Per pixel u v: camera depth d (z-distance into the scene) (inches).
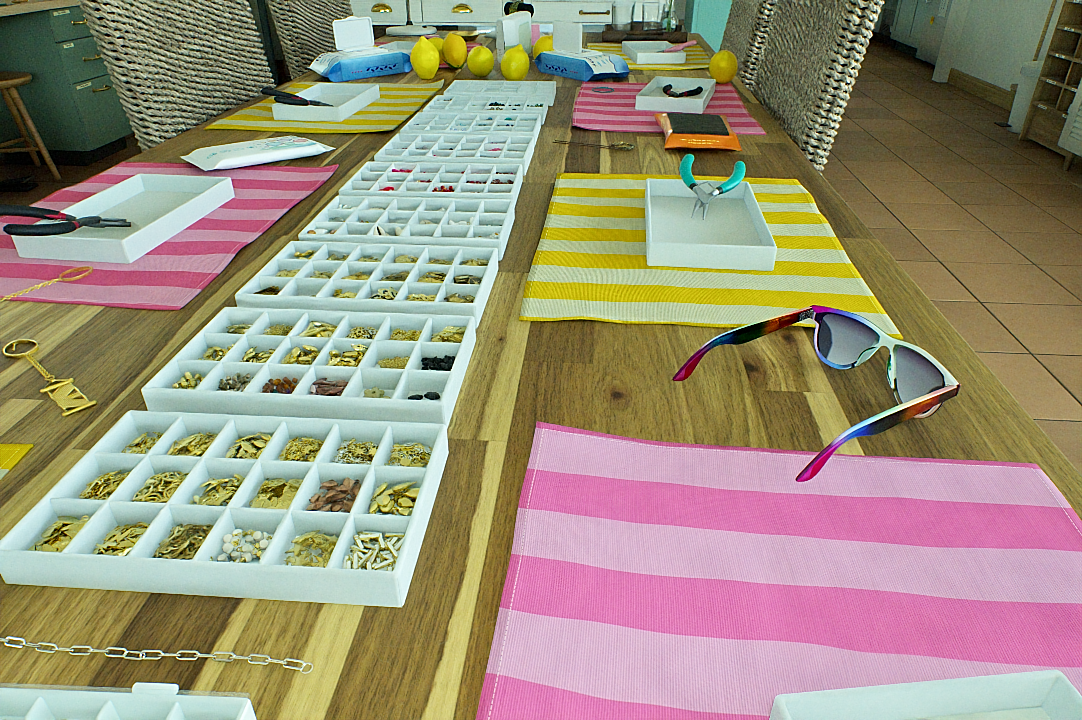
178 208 31.45
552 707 12.30
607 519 16.25
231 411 19.42
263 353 21.87
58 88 136.81
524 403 20.30
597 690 12.61
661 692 12.58
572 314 24.62
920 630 13.64
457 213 31.50
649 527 16.02
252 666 13.08
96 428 19.30
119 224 31.33
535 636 13.53
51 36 132.04
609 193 36.19
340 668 13.04
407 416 19.02
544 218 33.22
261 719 12.20
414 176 36.63
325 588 14.05
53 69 135.06
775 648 13.32
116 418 19.70
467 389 20.92
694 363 20.70
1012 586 14.59
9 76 130.09
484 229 30.09
